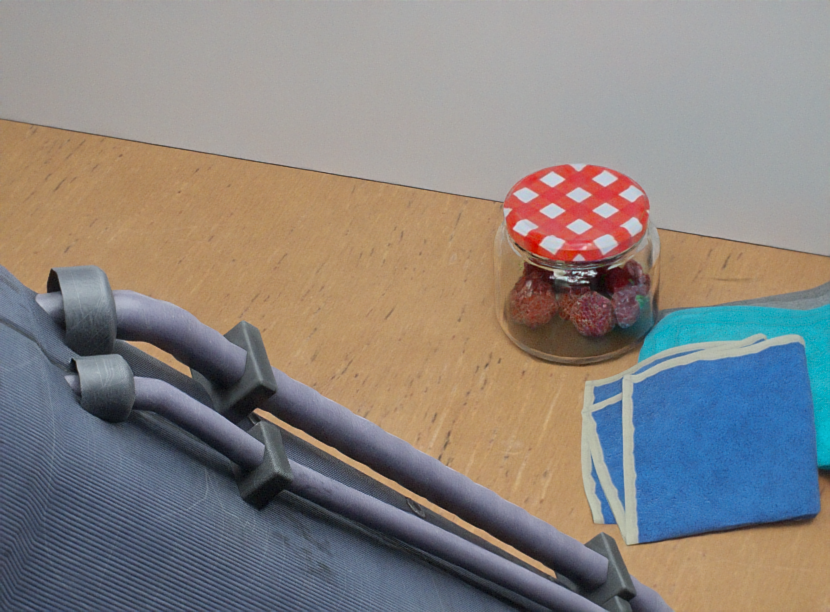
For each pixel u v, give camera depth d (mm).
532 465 1189
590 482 1172
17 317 298
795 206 1294
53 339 305
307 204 1363
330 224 1348
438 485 358
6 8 1390
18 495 285
